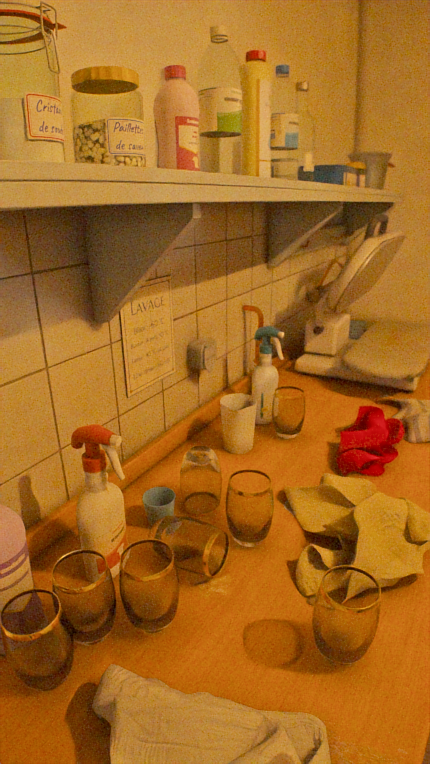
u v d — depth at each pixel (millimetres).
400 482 914
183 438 1084
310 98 1434
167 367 997
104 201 437
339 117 1717
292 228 1283
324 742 444
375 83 1822
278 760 390
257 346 1280
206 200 591
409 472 946
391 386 1345
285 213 1279
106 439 615
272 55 1161
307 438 1096
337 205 1198
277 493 892
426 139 1799
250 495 696
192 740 411
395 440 1044
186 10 828
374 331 1574
